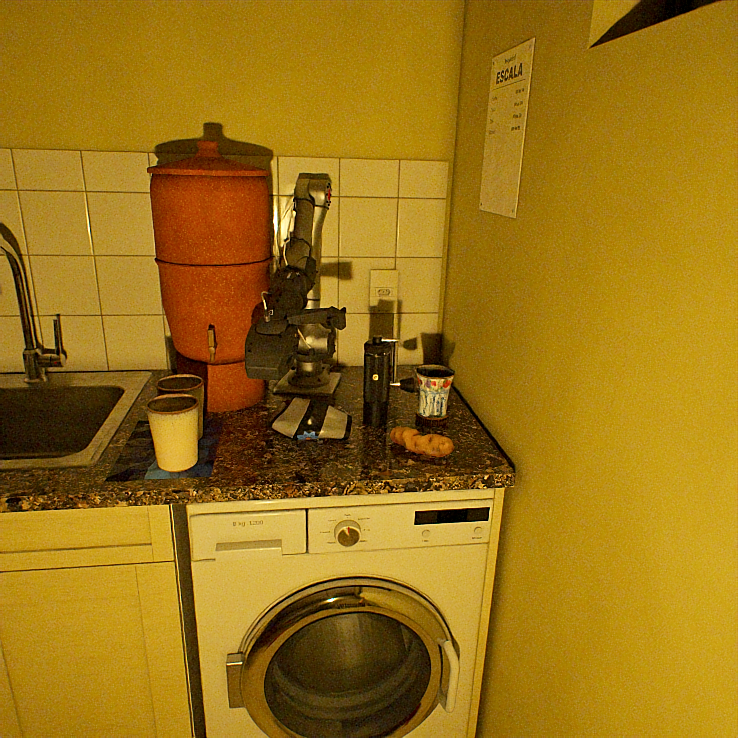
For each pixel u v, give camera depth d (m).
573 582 0.895
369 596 1.129
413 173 1.466
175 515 1.099
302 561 1.131
